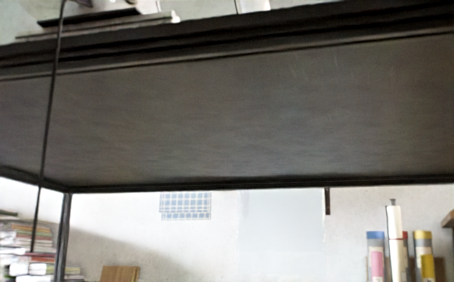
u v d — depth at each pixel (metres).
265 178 1.962
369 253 2.283
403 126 1.247
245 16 0.762
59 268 2.153
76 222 2.941
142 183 2.134
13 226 2.688
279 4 2.902
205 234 2.678
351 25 0.723
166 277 2.683
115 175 1.969
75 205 2.973
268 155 1.582
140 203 2.845
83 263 2.857
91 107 1.155
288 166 1.736
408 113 1.147
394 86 0.987
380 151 1.500
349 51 0.838
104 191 2.187
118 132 1.358
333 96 1.049
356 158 1.596
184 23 0.790
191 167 1.788
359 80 0.960
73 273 2.770
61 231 2.206
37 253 2.694
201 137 1.389
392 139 1.367
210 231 2.674
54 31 0.880
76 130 1.347
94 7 0.848
